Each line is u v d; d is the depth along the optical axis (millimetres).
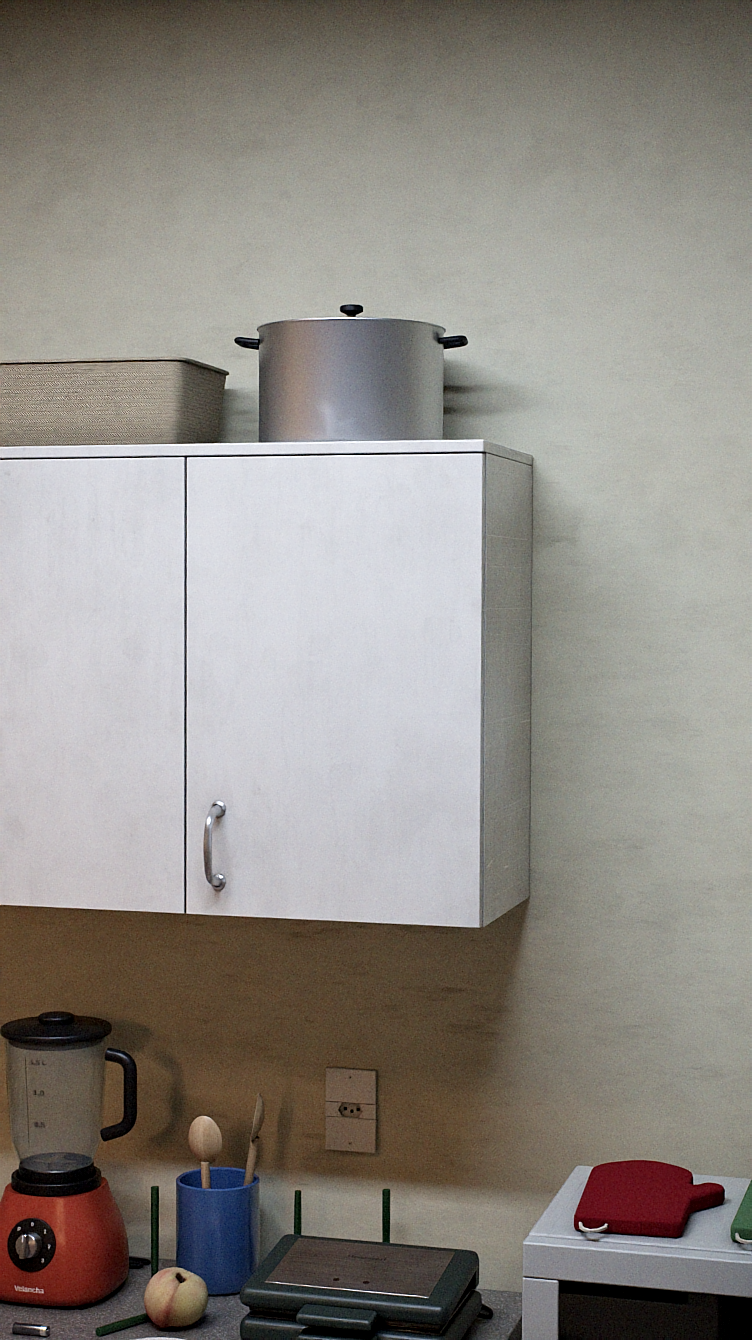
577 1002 2991
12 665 2867
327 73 3042
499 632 2785
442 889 2717
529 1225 3021
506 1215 3030
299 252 3062
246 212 3082
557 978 2998
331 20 3037
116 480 2817
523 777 2947
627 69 2926
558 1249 2550
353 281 3042
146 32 3113
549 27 2953
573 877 2987
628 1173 2778
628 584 2951
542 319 2970
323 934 3089
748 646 2910
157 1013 3163
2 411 2911
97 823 2842
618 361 2944
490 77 2978
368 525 2726
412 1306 2701
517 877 2918
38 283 3174
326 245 3051
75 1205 2946
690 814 2939
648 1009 2965
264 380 2837
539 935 3003
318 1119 3101
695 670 2930
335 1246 2882
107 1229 2976
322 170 3049
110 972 3181
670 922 2952
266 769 2775
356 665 2737
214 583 2785
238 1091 3133
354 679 2739
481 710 2698
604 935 2978
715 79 2895
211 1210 2982
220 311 3098
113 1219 3002
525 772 2960
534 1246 2558
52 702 2854
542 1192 3015
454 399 3008
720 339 2905
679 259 2916
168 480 2798
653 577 2941
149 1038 3168
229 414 3100
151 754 2818
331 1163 3098
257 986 3119
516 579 2883
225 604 2782
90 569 2832
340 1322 2689
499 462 2770
